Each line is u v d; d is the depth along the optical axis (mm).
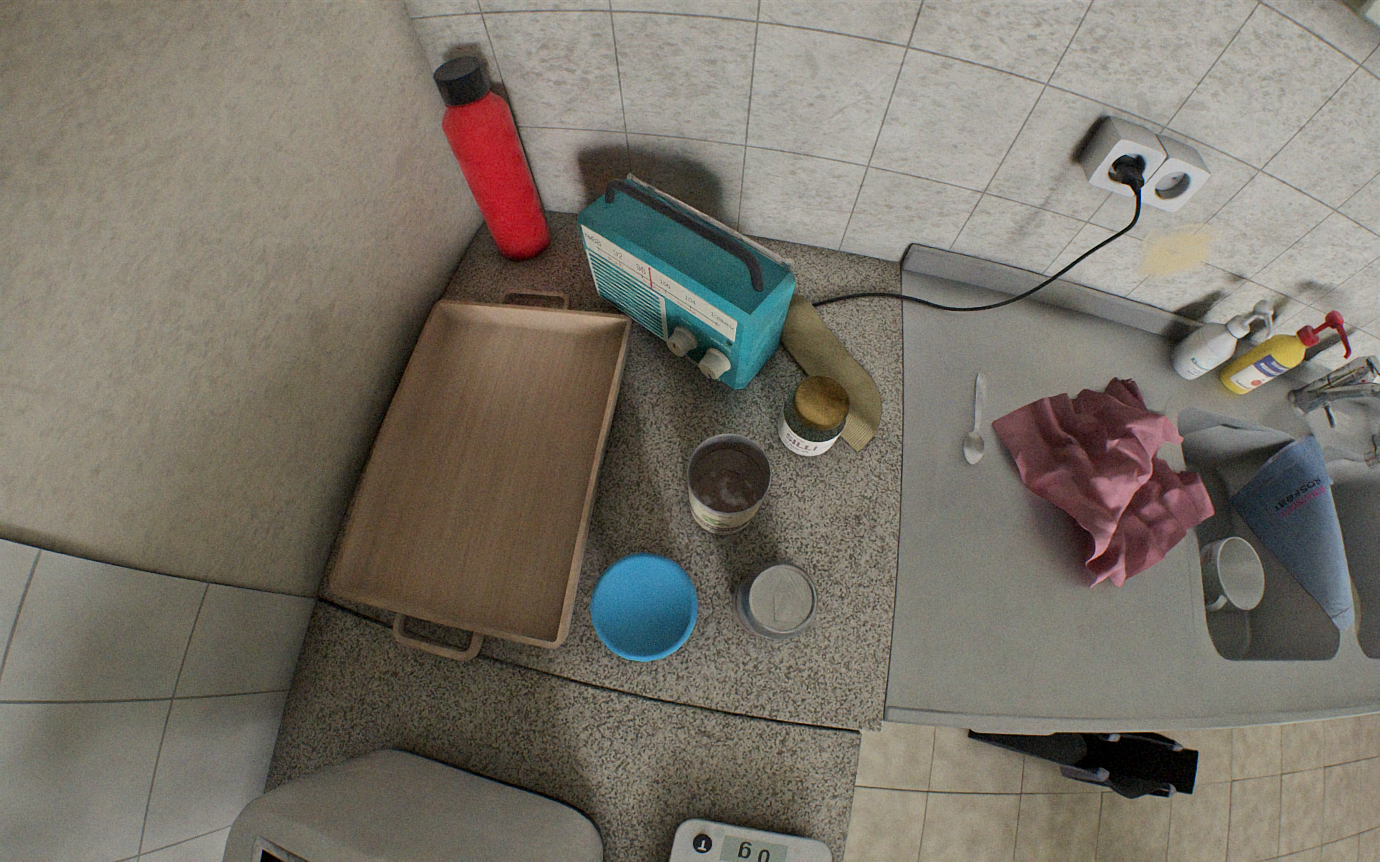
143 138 216
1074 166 454
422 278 580
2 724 146
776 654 457
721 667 452
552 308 578
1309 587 487
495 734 418
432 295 609
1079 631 460
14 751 149
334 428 473
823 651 458
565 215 691
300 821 231
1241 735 1092
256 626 377
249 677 366
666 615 422
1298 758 1029
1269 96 300
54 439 197
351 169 419
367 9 366
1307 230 397
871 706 436
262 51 281
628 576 435
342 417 483
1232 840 951
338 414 476
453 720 421
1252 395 592
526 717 427
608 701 436
